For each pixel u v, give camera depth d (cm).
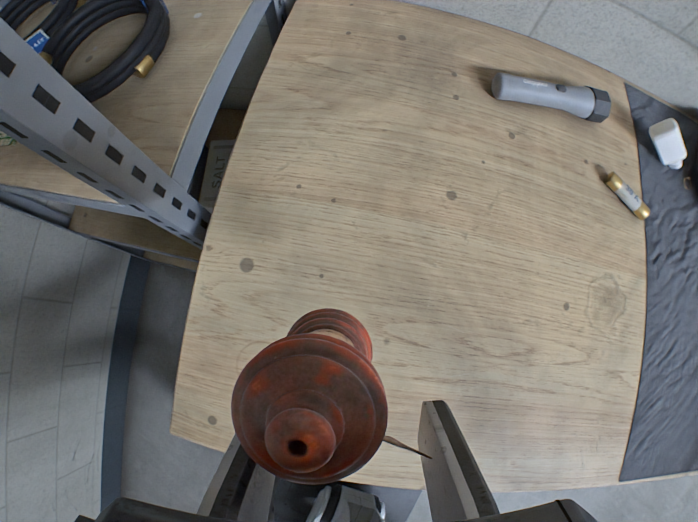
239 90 70.7
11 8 31.3
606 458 29.2
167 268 123.5
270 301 32.5
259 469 8.2
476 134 36.0
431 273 33.1
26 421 61.0
